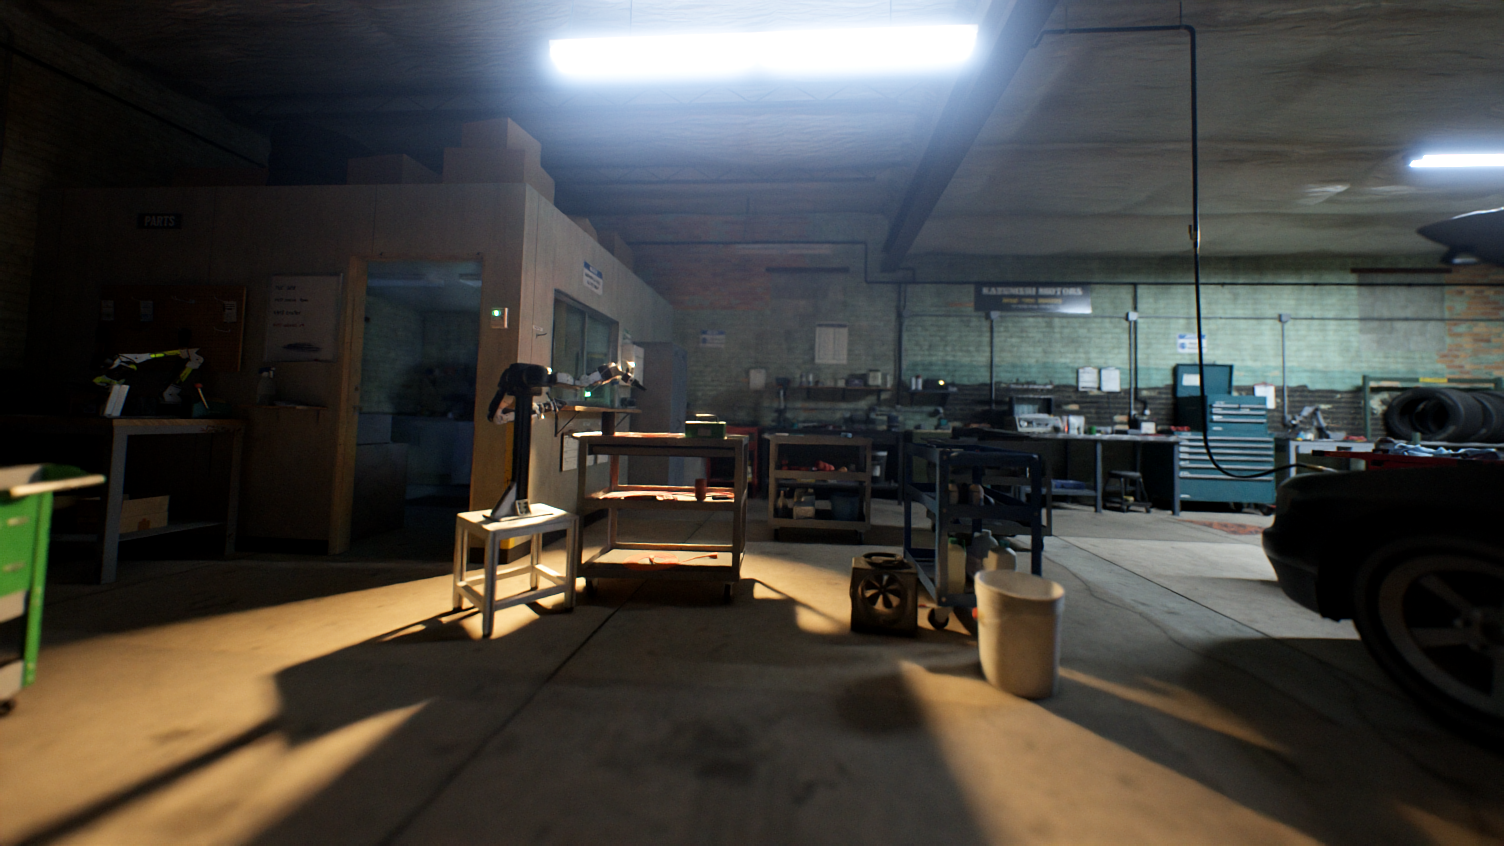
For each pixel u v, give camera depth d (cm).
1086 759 132.8
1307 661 192.9
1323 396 567.0
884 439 533.5
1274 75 282.5
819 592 256.1
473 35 335.8
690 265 633.0
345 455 306.0
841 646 195.5
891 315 609.8
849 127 425.9
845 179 496.2
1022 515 208.9
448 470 586.3
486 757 127.7
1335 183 373.9
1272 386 569.7
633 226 641.4
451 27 330.4
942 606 209.2
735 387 621.0
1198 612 241.6
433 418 587.8
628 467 482.4
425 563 287.8
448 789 116.6
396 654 180.1
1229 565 327.1
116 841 100.6
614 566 251.2
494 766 124.5
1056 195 413.1
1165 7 244.8
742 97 383.9
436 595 238.5
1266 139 346.0
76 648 178.6
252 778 118.5
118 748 127.6
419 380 652.2
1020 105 311.7
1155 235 500.0
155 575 256.3
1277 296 576.0
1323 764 133.2
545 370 216.4
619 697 156.3
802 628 211.5
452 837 103.5
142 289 312.0
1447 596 154.5
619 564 254.8
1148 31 255.0
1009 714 152.5
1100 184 395.1
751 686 164.7
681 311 630.9
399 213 306.6
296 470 303.6
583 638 196.8
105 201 323.4
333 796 113.6
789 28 329.3
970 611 235.4
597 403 424.8
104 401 280.4
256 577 257.1
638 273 637.8
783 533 386.2
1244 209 432.2
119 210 322.2
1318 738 144.5
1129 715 153.6
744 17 318.1
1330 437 533.3
